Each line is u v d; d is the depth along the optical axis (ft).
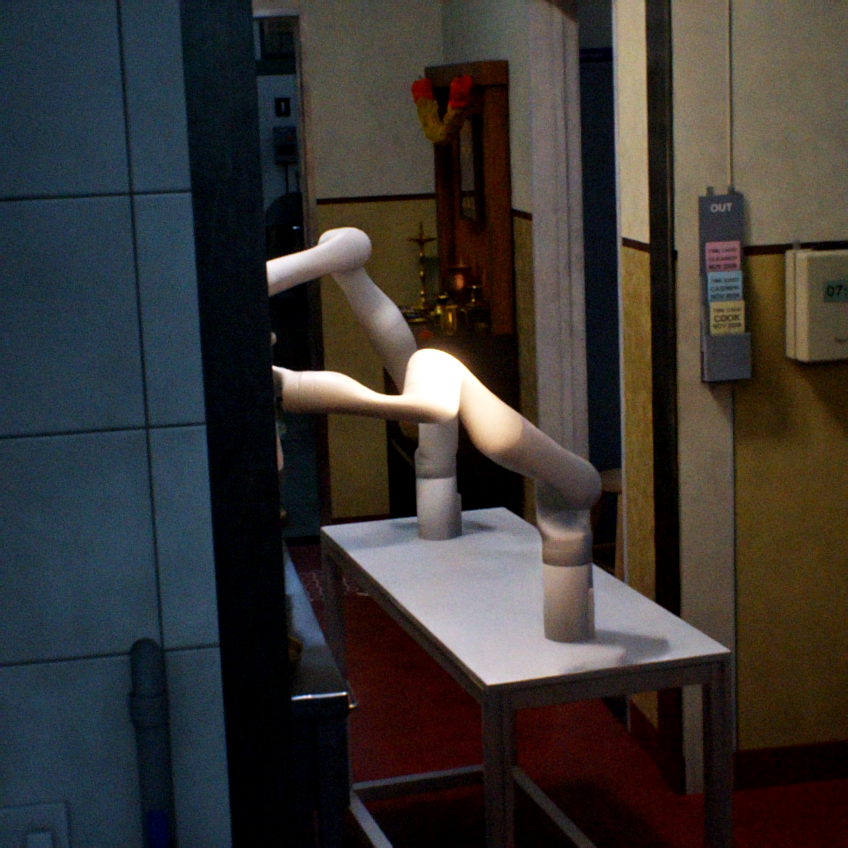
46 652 5.152
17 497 5.063
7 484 5.052
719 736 10.531
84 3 4.871
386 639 19.515
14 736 5.177
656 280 14.491
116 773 5.248
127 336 5.041
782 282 14.361
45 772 5.211
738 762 14.990
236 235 5.299
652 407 14.847
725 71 13.976
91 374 5.042
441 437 13.153
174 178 4.991
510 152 19.593
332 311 23.290
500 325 19.881
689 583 14.642
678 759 14.871
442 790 15.255
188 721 5.260
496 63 19.319
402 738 16.516
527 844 14.101
